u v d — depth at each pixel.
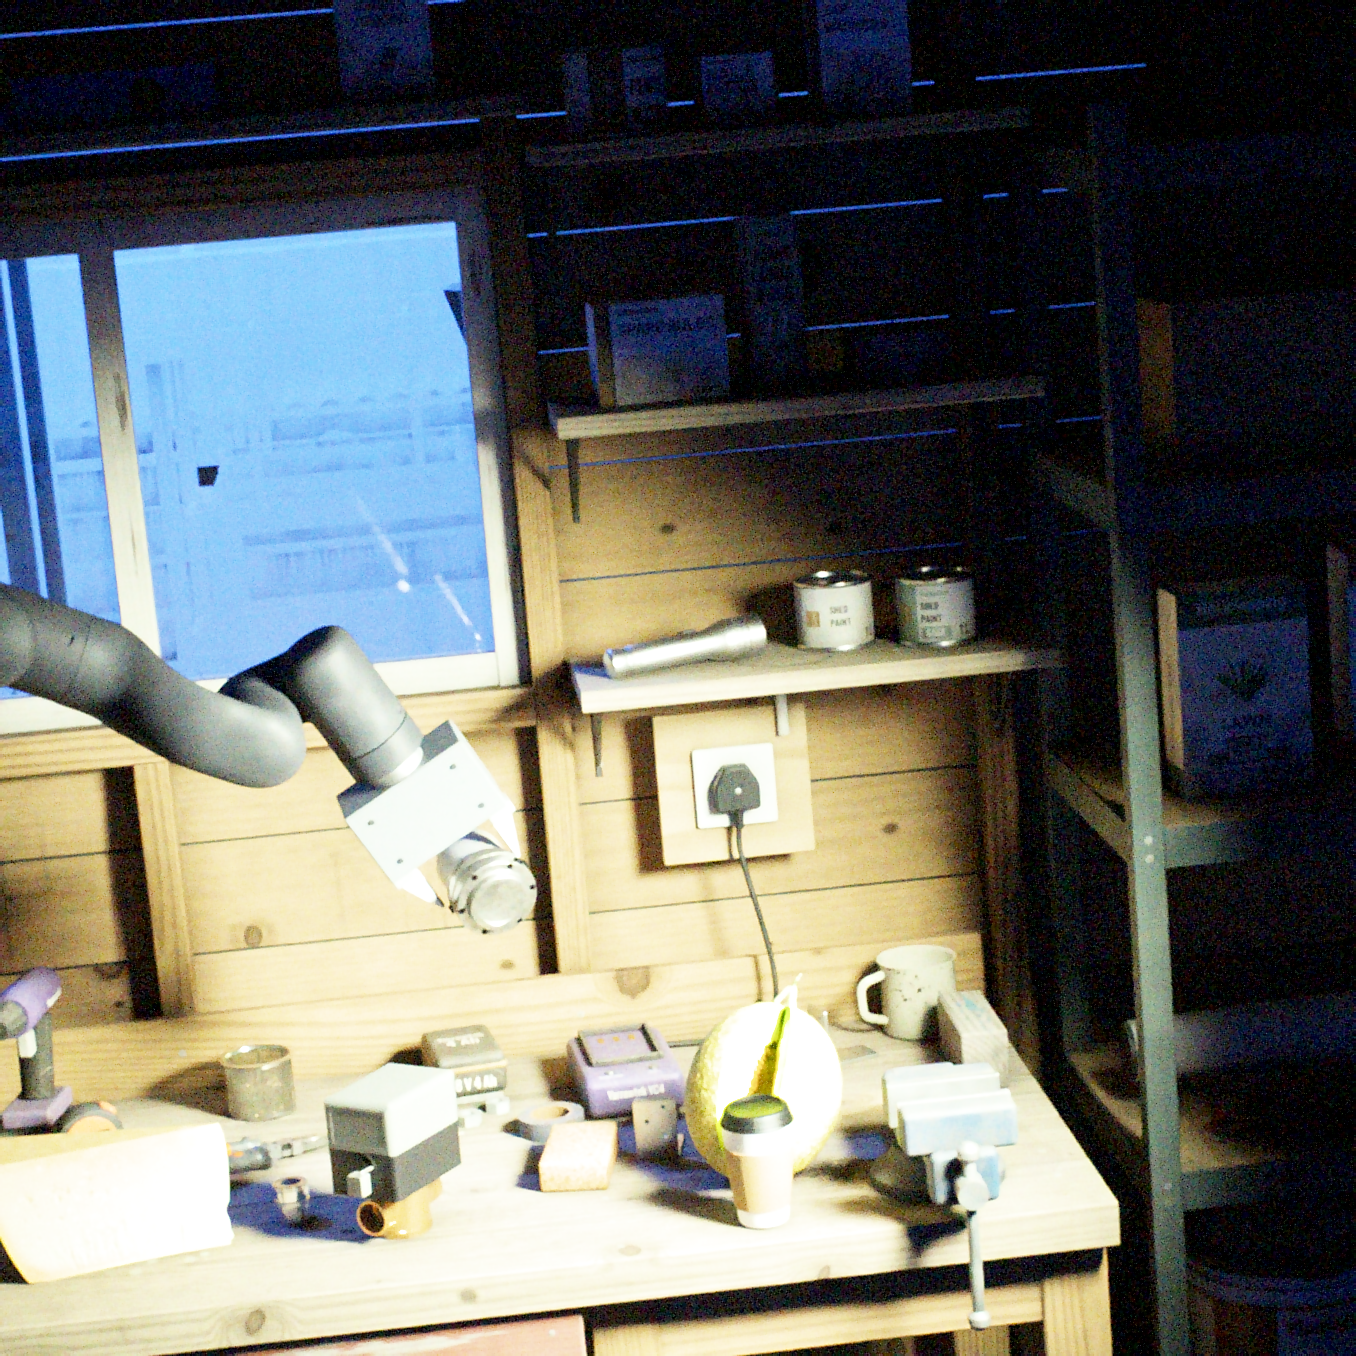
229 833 3.234
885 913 3.322
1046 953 3.348
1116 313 2.763
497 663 3.215
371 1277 2.667
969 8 3.106
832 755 3.283
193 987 3.218
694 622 3.241
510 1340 2.678
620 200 3.152
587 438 3.194
